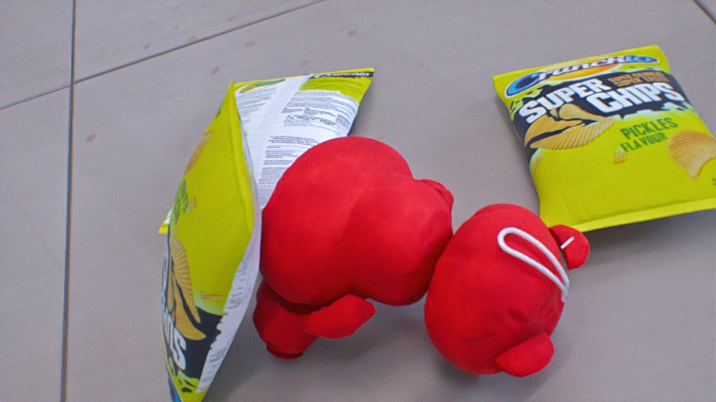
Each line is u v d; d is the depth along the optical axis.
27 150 0.721
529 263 0.422
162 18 0.811
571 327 0.487
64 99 0.759
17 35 0.852
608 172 0.502
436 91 0.650
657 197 0.492
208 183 0.436
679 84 0.596
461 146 0.604
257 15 0.777
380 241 0.443
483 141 0.603
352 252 0.451
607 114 0.530
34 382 0.551
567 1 0.686
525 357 0.422
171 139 0.685
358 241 0.447
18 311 0.597
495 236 0.431
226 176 0.427
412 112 0.640
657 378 0.455
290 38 0.740
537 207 0.552
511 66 0.649
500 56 0.660
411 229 0.444
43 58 0.812
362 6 0.748
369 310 0.455
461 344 0.429
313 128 0.593
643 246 0.513
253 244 0.416
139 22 0.816
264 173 0.572
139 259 0.603
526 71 0.608
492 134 0.605
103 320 0.573
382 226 0.443
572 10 0.677
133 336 0.557
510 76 0.609
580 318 0.490
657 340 0.469
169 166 0.663
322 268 0.454
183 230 0.445
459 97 0.639
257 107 0.626
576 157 0.513
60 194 0.672
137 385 0.530
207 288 0.425
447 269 0.432
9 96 0.781
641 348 0.468
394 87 0.664
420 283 0.456
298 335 0.491
